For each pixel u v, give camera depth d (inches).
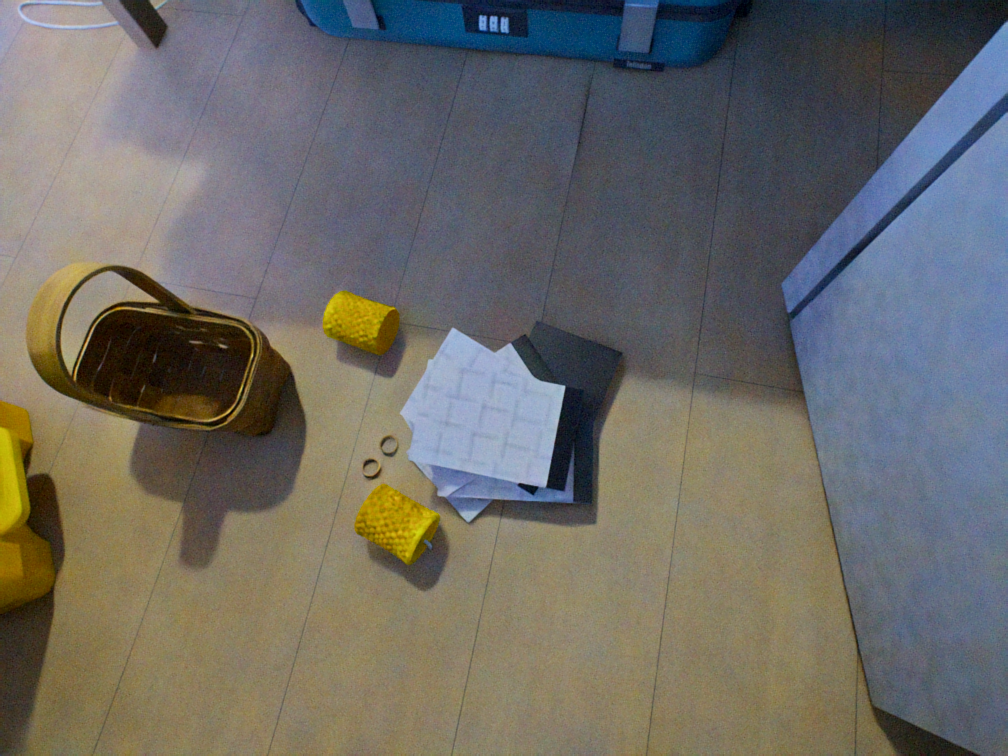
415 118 33.30
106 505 28.26
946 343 16.78
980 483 15.89
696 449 26.30
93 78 36.69
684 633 24.14
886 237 19.20
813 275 24.31
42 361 19.64
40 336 19.33
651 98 32.12
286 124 34.10
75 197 34.04
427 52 34.66
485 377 24.75
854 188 29.32
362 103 34.00
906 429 18.86
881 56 31.45
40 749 25.31
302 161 33.19
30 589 26.08
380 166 32.55
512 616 24.99
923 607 18.70
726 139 30.88
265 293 30.87
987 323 15.25
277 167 33.24
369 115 33.69
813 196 29.41
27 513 25.67
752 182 29.98
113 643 26.30
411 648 25.01
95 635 26.49
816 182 29.63
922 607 18.75
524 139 32.14
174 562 27.11
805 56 31.93
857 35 32.00
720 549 24.96
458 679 24.47
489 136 32.42
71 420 29.80
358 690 24.72
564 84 32.98
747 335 27.62
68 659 26.29
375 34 33.87
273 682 25.15
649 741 23.14
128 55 36.98
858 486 21.97
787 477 25.56
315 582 26.21
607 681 23.90
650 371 27.57
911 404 18.52
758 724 22.95
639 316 28.43
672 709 23.38
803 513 25.06
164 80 36.07
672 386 27.25
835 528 23.95
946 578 17.52
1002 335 14.80
